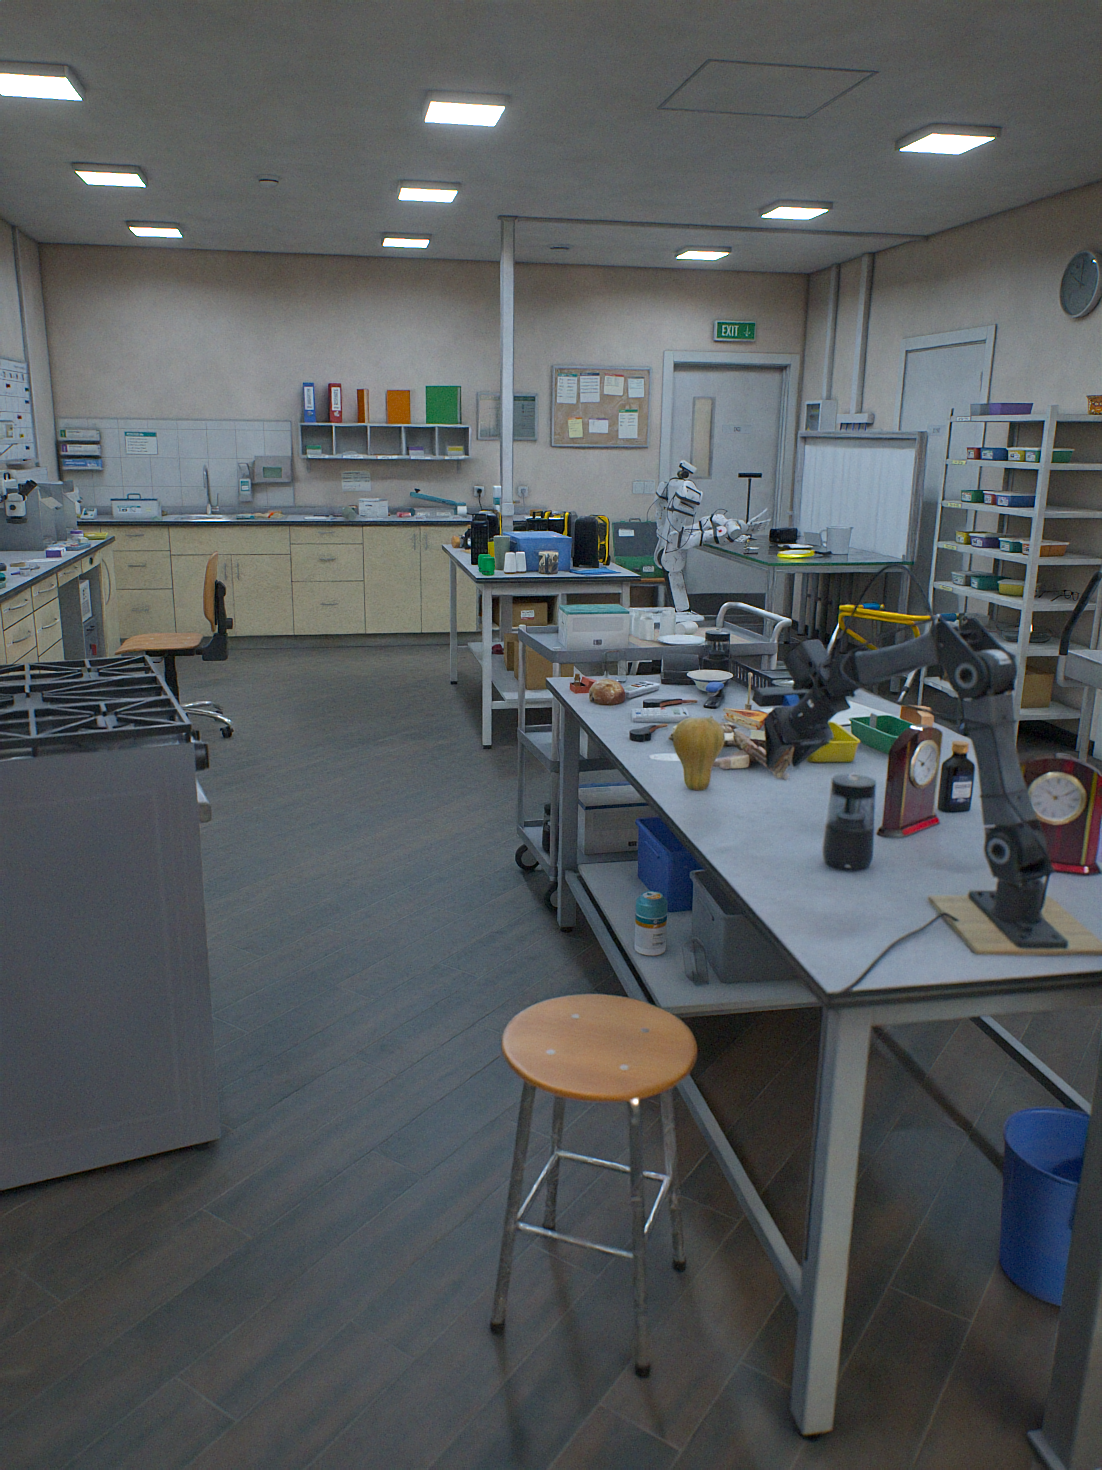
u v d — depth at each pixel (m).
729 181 5.493
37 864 2.166
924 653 1.754
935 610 6.983
